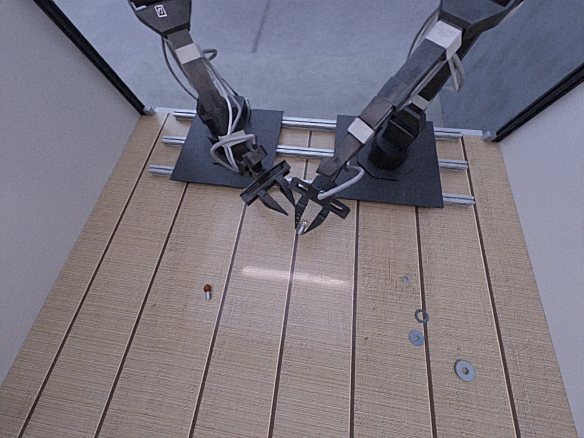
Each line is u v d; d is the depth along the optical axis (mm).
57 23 554
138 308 586
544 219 566
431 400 488
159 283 608
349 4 2596
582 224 488
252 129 755
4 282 517
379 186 652
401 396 493
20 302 551
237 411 495
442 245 615
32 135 536
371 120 327
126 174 750
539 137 604
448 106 1831
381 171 661
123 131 783
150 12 321
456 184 684
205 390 512
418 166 673
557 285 521
